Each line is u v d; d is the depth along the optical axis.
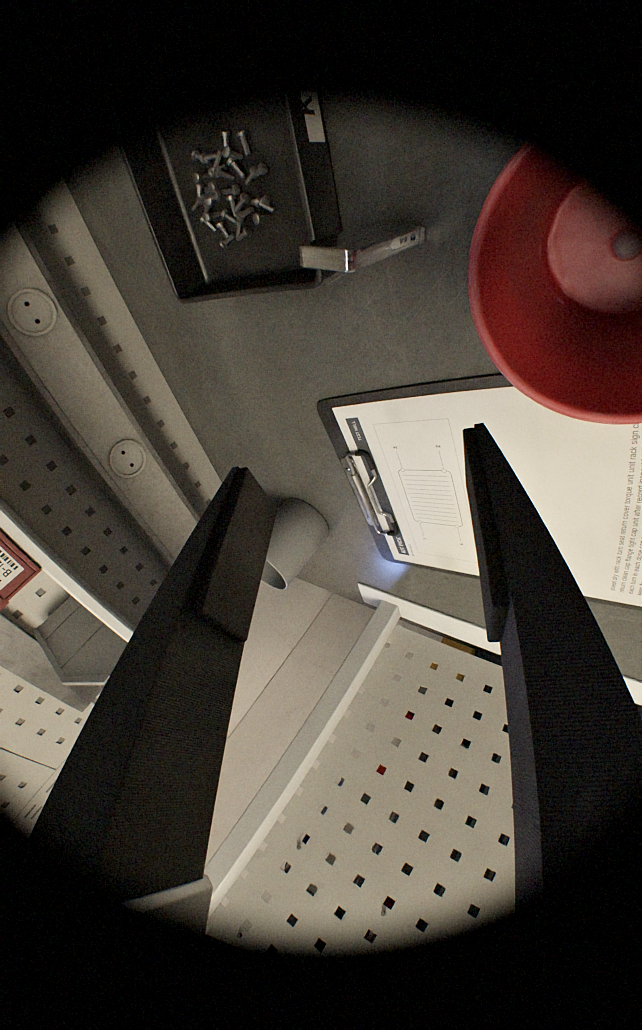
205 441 0.519
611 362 0.135
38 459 0.365
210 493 0.576
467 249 0.180
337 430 0.343
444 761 0.378
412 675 0.467
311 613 1.014
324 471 0.406
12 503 0.352
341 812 0.366
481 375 0.229
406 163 0.163
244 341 0.332
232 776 0.756
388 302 0.230
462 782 0.356
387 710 0.441
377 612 0.522
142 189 0.223
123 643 0.330
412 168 0.163
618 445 0.200
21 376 0.313
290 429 0.388
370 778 0.386
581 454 0.220
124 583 0.486
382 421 0.303
